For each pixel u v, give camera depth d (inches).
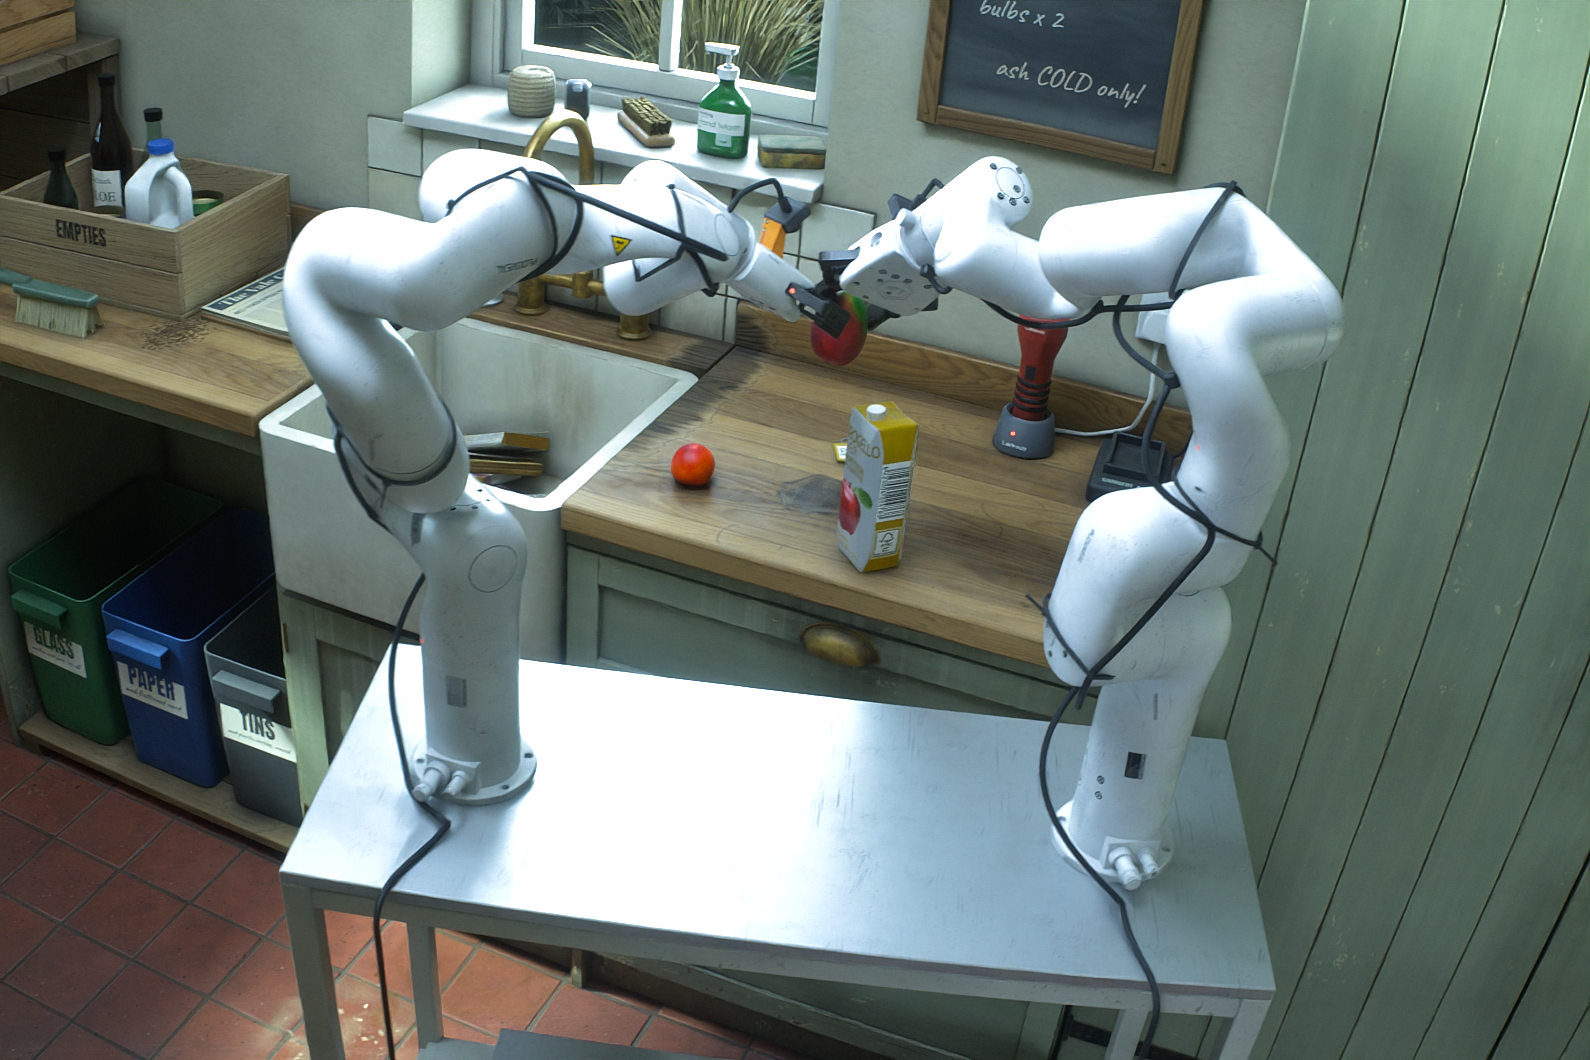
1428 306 60.92
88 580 113.52
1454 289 60.21
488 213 49.74
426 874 58.20
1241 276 54.54
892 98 86.87
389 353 51.83
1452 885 72.20
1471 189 58.21
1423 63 56.79
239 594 117.78
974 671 75.71
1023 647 73.16
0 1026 88.75
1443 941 73.77
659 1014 97.13
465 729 60.57
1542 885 70.38
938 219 64.61
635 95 100.31
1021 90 83.63
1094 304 60.45
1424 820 71.24
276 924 99.89
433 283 48.56
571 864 59.53
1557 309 58.92
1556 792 68.04
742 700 69.33
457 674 59.26
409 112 97.16
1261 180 81.42
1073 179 85.24
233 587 116.92
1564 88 55.10
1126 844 60.71
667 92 99.65
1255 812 74.44
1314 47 58.11
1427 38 56.31
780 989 90.92
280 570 88.33
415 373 52.52
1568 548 62.99
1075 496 84.40
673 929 57.12
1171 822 64.56
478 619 58.06
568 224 52.51
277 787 103.61
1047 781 66.29
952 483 84.40
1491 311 60.01
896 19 84.70
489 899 57.46
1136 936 58.66
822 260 68.90
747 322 95.68
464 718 60.30
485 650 58.95
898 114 87.17
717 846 61.19
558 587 82.34
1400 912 73.94
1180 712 57.87
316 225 50.95
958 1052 88.15
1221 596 57.07
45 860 101.70
